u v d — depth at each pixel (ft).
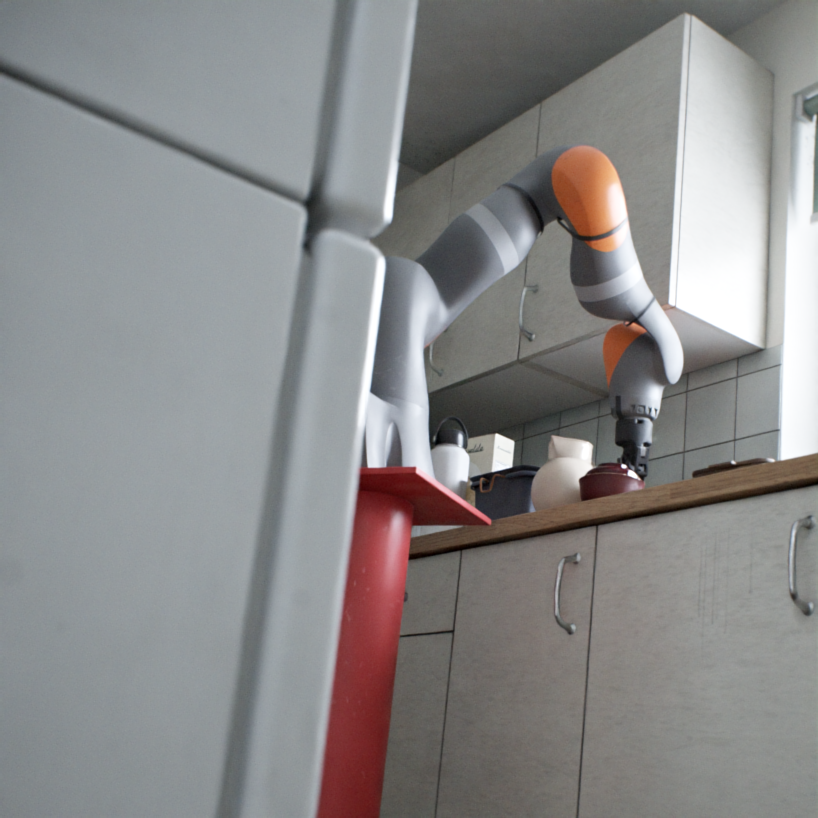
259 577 2.133
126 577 1.933
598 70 9.151
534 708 6.709
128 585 1.934
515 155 9.826
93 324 1.960
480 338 9.601
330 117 2.388
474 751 7.055
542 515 6.947
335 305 2.281
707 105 8.452
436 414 10.588
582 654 6.493
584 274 7.171
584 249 7.020
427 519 6.832
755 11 9.298
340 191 2.337
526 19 9.643
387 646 6.199
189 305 2.079
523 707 6.789
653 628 6.107
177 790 1.936
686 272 8.018
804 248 8.692
